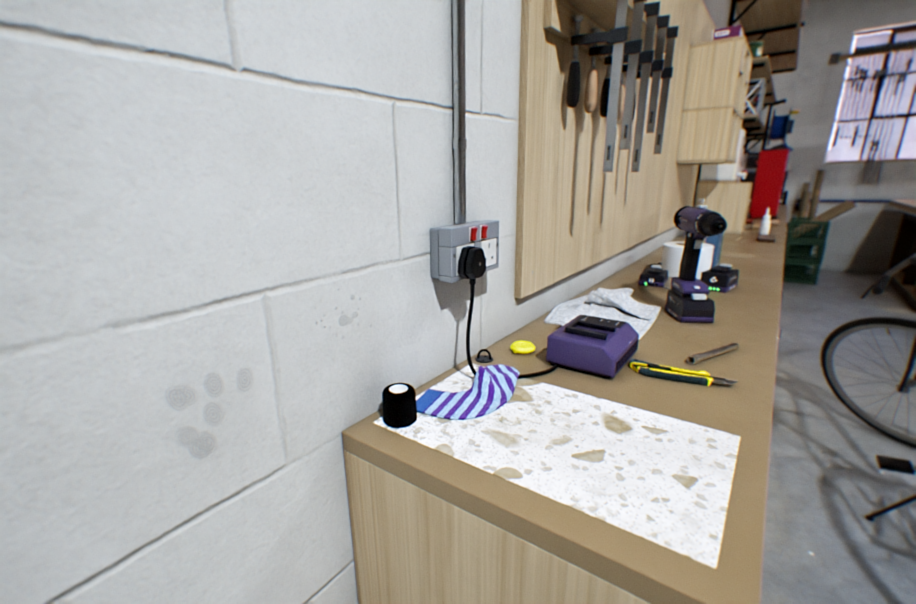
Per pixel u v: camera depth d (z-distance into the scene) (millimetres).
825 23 5298
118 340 392
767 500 1751
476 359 861
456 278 720
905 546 1541
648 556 414
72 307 362
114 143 368
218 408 476
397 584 633
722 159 1967
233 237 461
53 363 358
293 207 513
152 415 424
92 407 384
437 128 696
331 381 600
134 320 399
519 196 928
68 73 340
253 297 490
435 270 729
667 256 1520
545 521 458
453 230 694
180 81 400
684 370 774
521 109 882
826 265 5790
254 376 505
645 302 1230
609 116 935
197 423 460
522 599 494
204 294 446
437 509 543
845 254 5657
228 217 454
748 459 552
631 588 408
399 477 572
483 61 766
